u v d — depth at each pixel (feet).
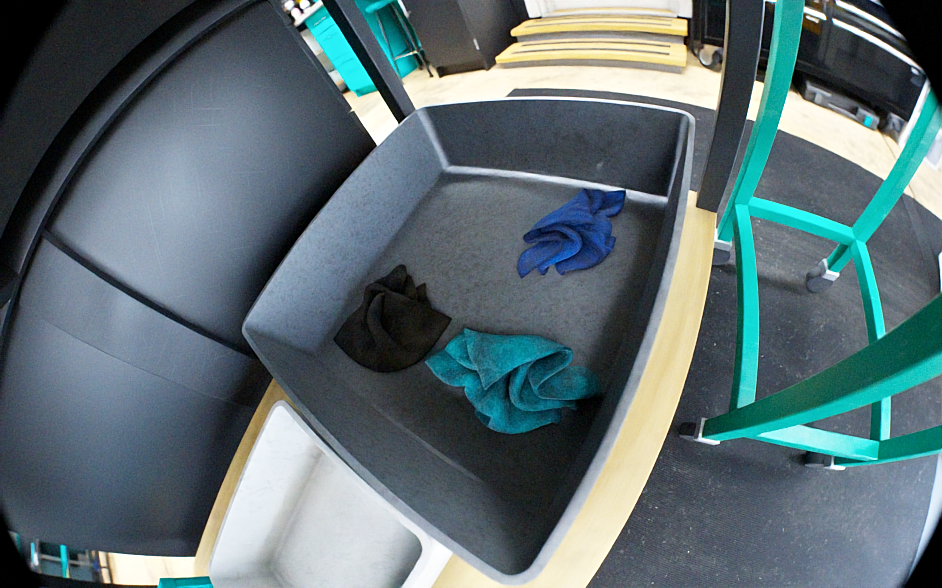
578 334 1.258
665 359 1.080
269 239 1.792
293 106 1.548
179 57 0.805
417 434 1.298
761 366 1.398
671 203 1.081
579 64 3.852
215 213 1.413
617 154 1.389
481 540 0.658
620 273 1.312
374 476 0.747
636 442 0.984
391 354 1.457
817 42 1.213
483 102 1.547
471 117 1.693
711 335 1.629
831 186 1.543
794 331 1.365
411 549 1.047
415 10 3.928
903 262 0.913
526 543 0.711
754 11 0.396
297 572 1.111
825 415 0.420
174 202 1.167
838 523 0.674
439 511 0.728
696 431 1.245
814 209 1.575
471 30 4.041
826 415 0.417
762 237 1.725
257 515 1.090
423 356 1.463
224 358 1.627
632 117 1.159
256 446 1.068
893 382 0.191
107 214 0.829
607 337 1.205
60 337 0.677
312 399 1.051
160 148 0.974
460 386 1.338
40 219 0.371
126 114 0.714
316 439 0.979
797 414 0.496
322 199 2.030
